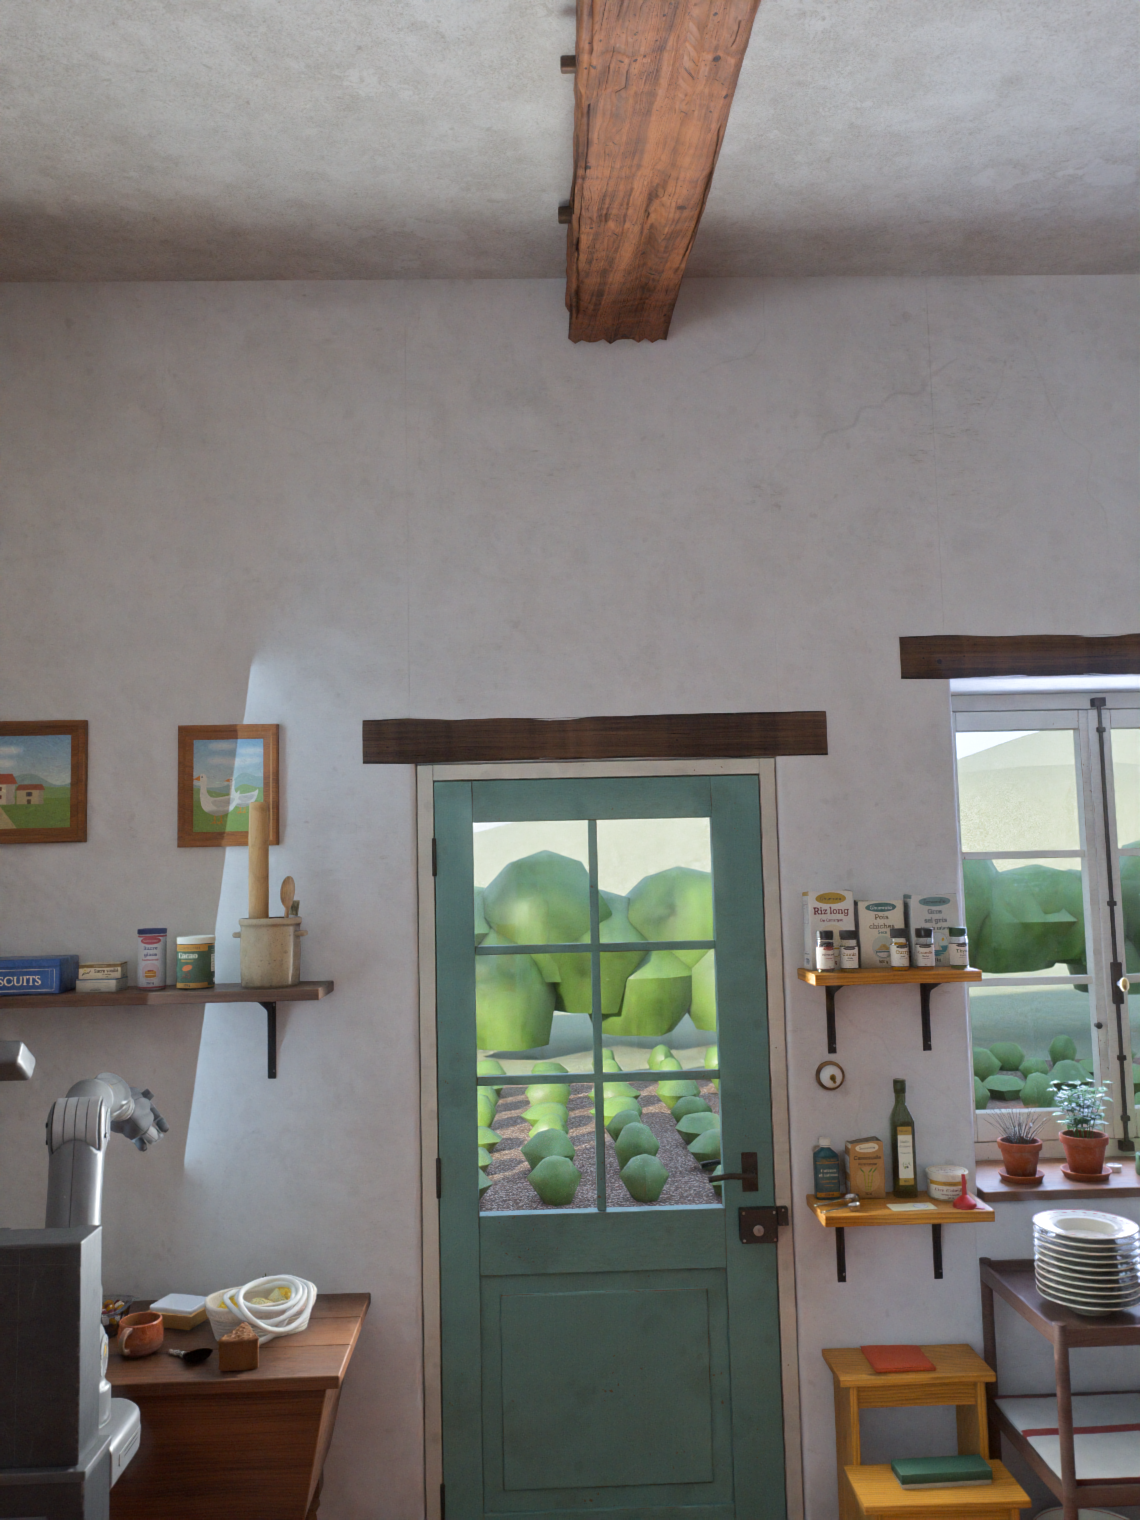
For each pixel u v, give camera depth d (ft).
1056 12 7.178
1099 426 11.047
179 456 10.749
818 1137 10.386
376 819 10.513
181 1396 8.307
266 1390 8.246
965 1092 10.460
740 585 10.806
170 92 7.810
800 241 10.312
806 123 8.360
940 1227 10.229
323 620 10.656
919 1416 10.202
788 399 10.975
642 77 6.914
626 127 7.384
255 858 10.005
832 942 9.996
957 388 11.037
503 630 10.701
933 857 10.637
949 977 9.891
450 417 10.861
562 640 10.709
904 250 10.543
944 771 10.710
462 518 10.781
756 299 11.053
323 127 8.283
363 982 10.383
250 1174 10.208
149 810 10.458
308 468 10.776
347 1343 8.825
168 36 7.222
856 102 8.100
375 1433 10.051
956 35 7.375
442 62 7.533
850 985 10.512
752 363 10.997
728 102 7.151
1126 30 7.362
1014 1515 8.971
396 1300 10.153
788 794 10.647
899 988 10.523
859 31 7.316
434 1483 10.043
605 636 10.725
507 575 10.747
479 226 9.891
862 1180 10.140
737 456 10.913
